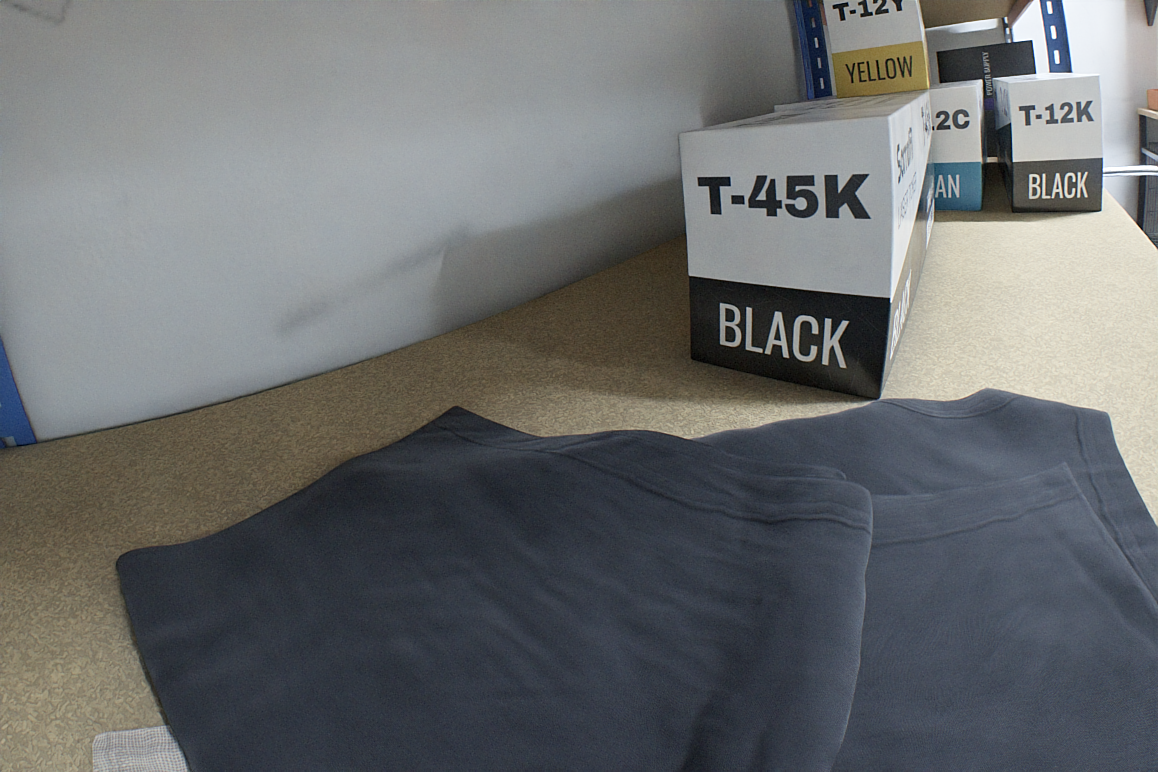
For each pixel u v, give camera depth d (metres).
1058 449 0.073
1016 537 0.057
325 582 0.119
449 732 0.065
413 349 0.317
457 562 0.127
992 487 0.080
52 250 0.223
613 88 0.480
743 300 0.215
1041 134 0.266
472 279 0.379
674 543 0.116
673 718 0.059
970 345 0.162
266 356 0.290
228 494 0.169
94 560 0.116
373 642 0.095
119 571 0.106
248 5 0.294
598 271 0.458
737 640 0.073
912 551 0.077
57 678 0.059
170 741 0.053
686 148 0.235
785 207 0.194
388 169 0.345
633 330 0.296
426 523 0.145
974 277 0.223
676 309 0.314
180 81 0.270
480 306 0.383
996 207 0.324
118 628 0.088
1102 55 0.729
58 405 0.214
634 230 0.490
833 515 0.096
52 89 0.226
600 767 0.050
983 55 0.553
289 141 0.307
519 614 0.102
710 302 0.231
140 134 0.256
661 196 0.519
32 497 0.143
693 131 0.232
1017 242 0.240
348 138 0.329
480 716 0.070
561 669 0.081
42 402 0.209
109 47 0.246
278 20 0.305
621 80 0.487
